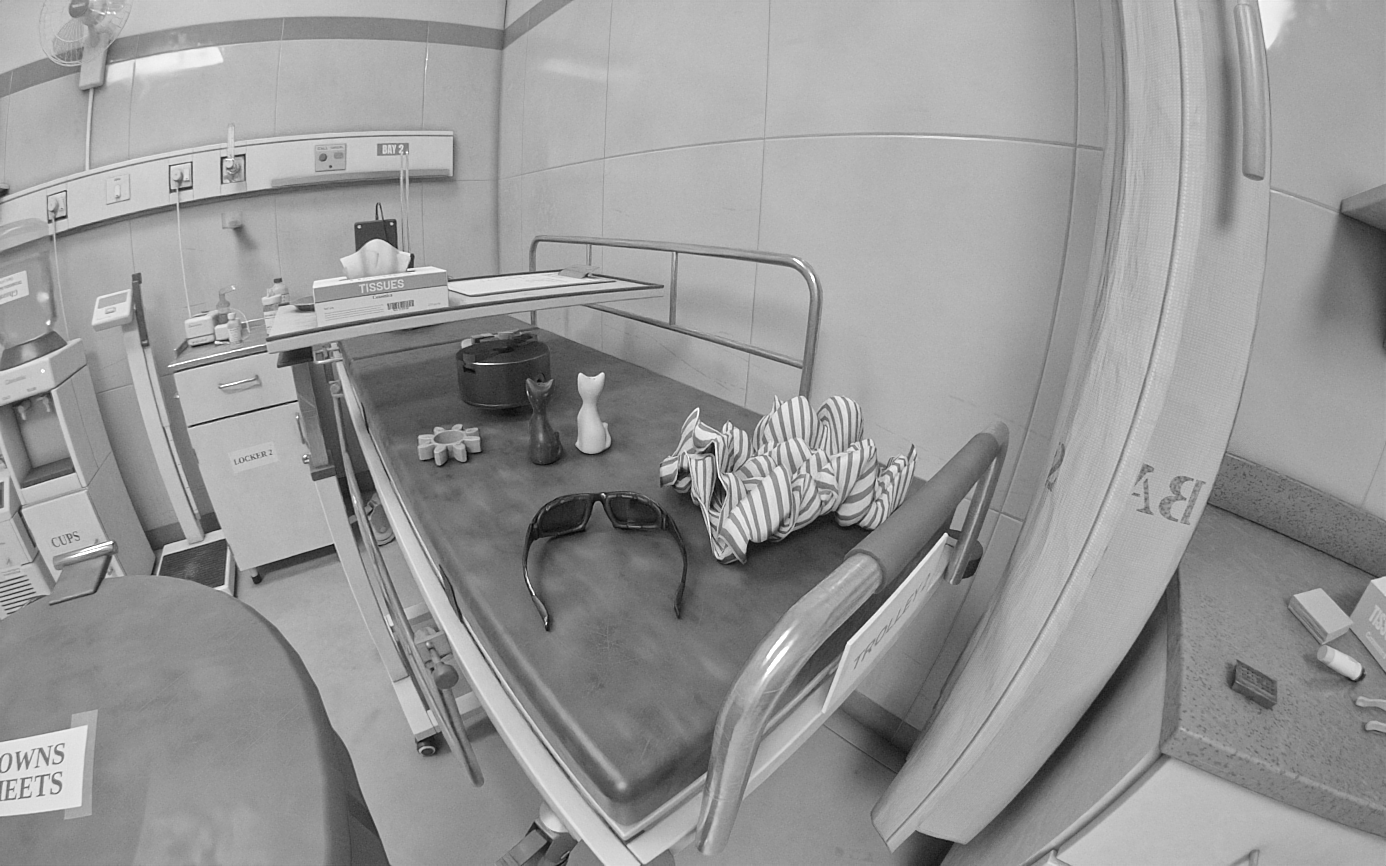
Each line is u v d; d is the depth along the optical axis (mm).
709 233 1093
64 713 94
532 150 1640
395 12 1353
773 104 878
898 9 632
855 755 944
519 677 327
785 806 831
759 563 464
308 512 1325
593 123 1332
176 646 186
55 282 758
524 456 651
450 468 605
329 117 1358
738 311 1081
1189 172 197
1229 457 407
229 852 95
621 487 591
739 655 354
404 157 1582
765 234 977
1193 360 262
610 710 300
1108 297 289
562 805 290
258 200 1283
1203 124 176
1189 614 271
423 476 579
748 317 1063
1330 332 264
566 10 1317
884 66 689
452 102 1661
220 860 89
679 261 1188
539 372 766
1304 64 183
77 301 850
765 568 457
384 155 1526
